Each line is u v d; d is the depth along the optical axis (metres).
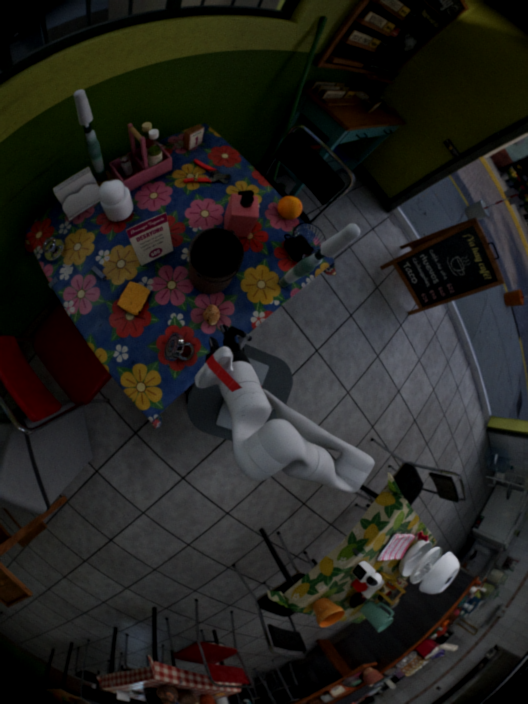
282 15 0.292
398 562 0.944
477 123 0.757
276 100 0.827
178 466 1.302
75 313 0.539
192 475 1.327
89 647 0.702
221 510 1.370
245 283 0.709
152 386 0.612
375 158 1.650
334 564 0.858
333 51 0.522
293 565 1.147
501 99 0.465
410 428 1.940
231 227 0.638
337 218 1.746
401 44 0.474
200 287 0.630
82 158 0.492
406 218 2.061
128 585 1.071
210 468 1.366
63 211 0.509
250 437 0.347
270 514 1.478
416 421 1.971
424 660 0.752
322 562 0.903
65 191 0.421
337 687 0.771
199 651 0.777
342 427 1.681
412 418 1.949
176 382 0.635
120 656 0.773
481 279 1.297
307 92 0.797
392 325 1.881
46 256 0.485
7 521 0.769
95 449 1.134
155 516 1.223
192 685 0.470
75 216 0.526
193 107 0.619
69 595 0.841
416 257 1.584
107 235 0.569
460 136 0.942
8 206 0.372
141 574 1.126
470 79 0.509
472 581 1.279
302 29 0.365
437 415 2.096
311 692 0.880
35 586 0.713
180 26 0.216
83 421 1.085
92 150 0.404
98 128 0.430
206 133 0.671
